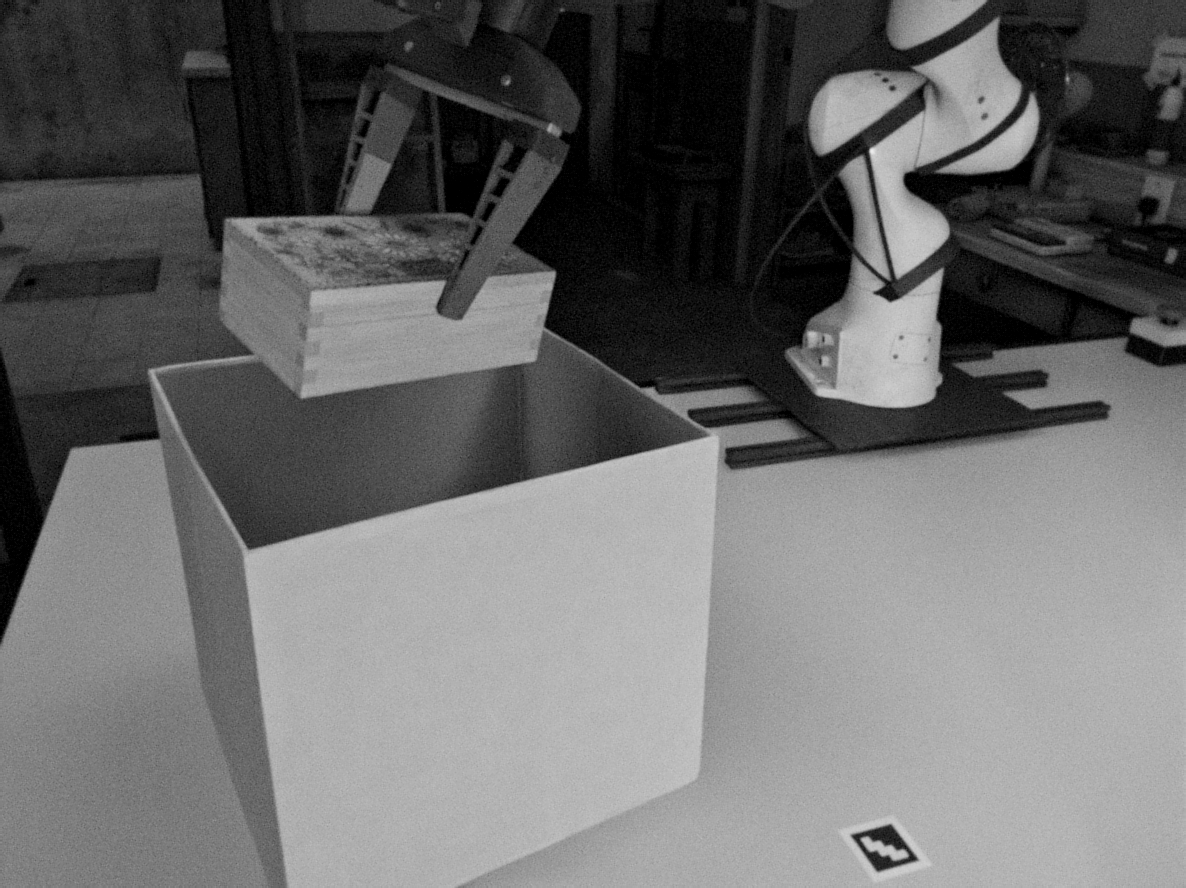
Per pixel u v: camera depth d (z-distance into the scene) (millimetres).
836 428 1177
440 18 489
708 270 4568
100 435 2971
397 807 563
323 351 502
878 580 930
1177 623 876
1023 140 1100
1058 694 787
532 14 522
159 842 639
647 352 3698
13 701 758
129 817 658
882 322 1208
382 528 488
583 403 718
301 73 3102
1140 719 762
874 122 1116
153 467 1113
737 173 4298
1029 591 918
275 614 476
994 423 1198
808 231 4677
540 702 590
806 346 1320
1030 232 2055
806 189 4467
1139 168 2204
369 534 485
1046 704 775
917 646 840
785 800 681
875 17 4453
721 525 1018
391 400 756
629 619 602
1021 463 1160
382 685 525
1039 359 1477
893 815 670
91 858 627
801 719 755
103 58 6229
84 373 3415
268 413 710
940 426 1187
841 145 1138
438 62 540
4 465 1831
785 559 961
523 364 796
